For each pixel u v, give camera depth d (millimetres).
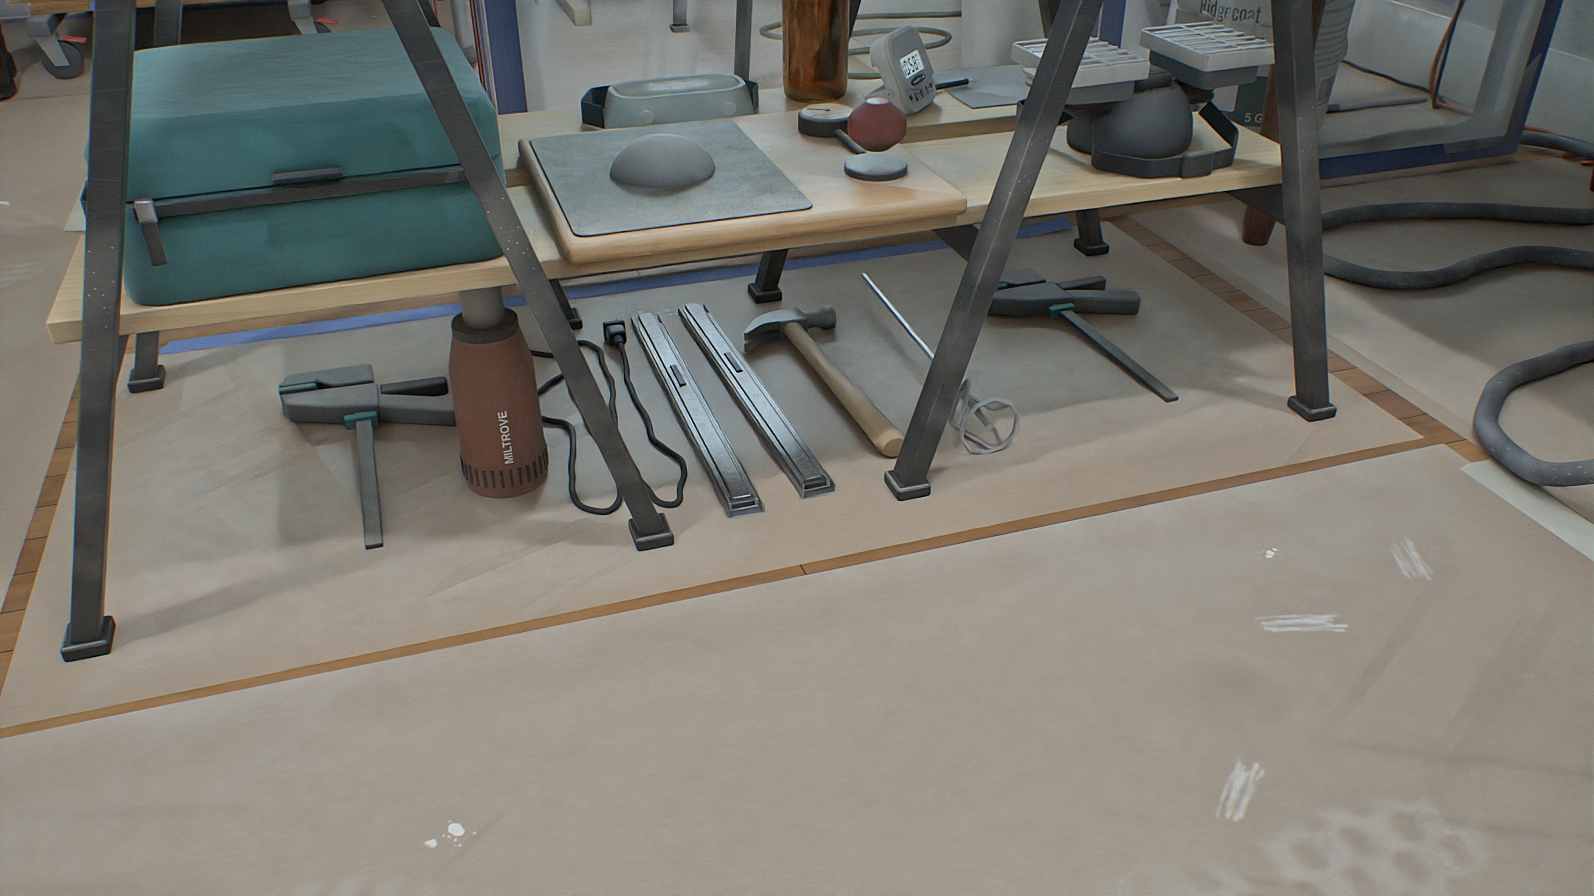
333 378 1395
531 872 855
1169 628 1073
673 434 1347
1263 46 1238
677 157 1139
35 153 2139
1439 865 859
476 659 1040
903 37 1379
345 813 900
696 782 924
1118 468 1288
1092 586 1122
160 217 936
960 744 957
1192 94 1276
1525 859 864
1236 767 936
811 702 996
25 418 1378
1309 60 1137
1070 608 1096
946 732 968
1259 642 1057
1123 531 1194
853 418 1353
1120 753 949
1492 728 971
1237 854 868
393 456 1310
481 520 1211
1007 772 932
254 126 935
